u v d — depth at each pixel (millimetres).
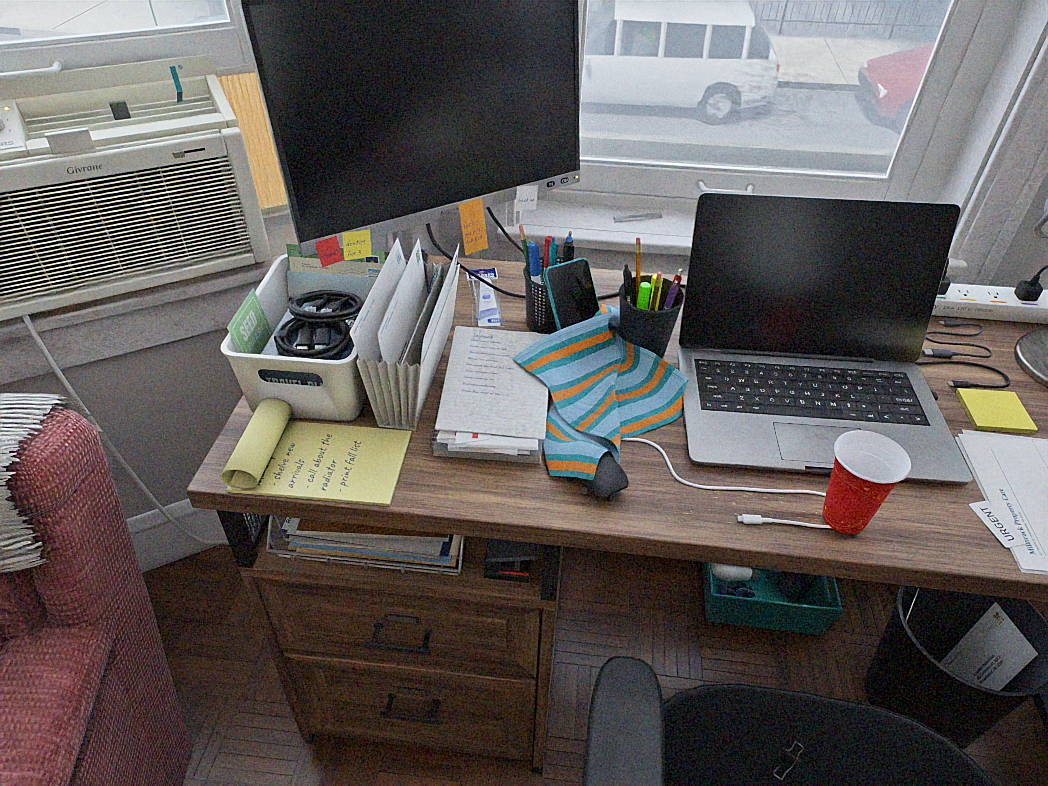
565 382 1085
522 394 1029
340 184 980
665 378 1086
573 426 1031
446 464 982
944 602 1503
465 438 963
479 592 1053
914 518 932
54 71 1175
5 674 946
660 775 809
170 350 1454
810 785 1003
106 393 1446
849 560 884
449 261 1344
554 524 912
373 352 1003
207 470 967
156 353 1444
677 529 911
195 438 1601
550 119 1097
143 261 1292
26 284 1229
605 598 1702
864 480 831
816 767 1020
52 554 934
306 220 979
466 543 1114
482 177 1083
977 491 967
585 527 910
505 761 1437
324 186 971
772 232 1072
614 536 904
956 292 1239
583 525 912
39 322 1271
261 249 1352
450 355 1080
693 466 988
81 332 1338
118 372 1432
